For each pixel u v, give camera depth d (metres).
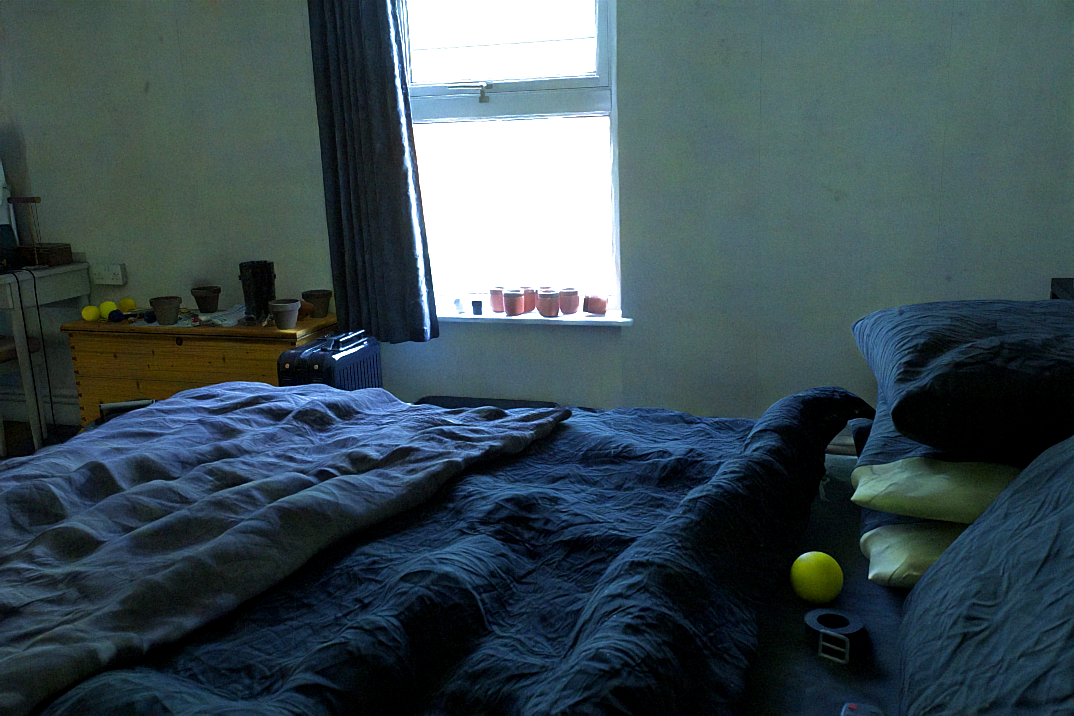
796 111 3.191
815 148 3.199
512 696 1.026
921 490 1.323
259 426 1.990
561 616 1.221
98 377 3.873
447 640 1.126
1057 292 2.690
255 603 1.308
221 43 3.806
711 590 1.212
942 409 1.276
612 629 1.050
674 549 1.252
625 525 1.470
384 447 1.774
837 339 3.317
